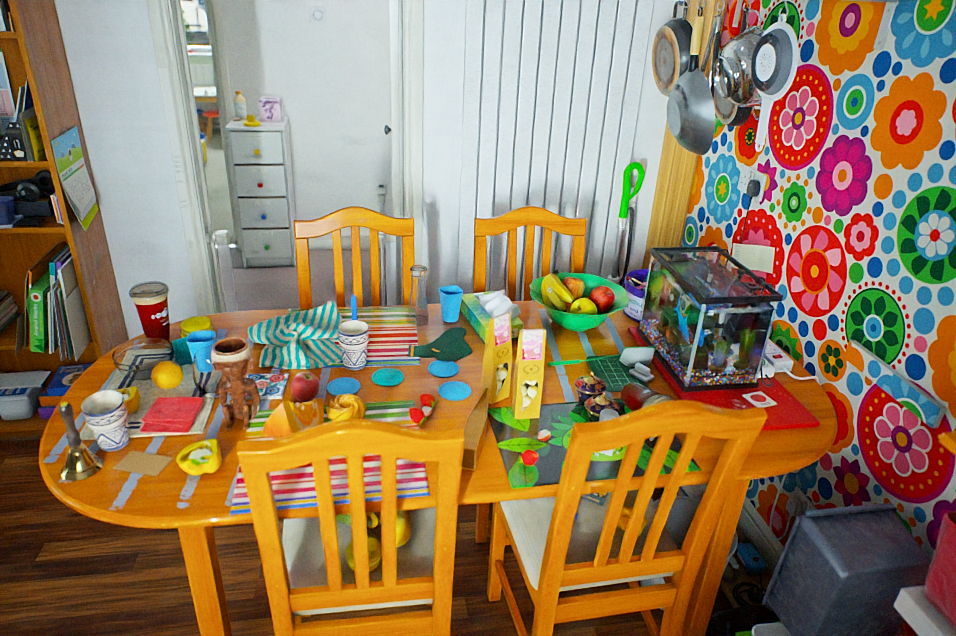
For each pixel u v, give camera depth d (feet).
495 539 6.262
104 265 8.318
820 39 6.148
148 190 8.262
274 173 12.831
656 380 5.895
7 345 7.899
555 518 4.445
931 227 5.019
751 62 5.952
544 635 5.092
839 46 5.909
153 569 6.824
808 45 6.314
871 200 5.602
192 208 8.403
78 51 7.464
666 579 5.446
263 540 4.144
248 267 13.690
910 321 5.245
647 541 4.852
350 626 4.778
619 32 8.075
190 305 9.025
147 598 6.512
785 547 5.214
